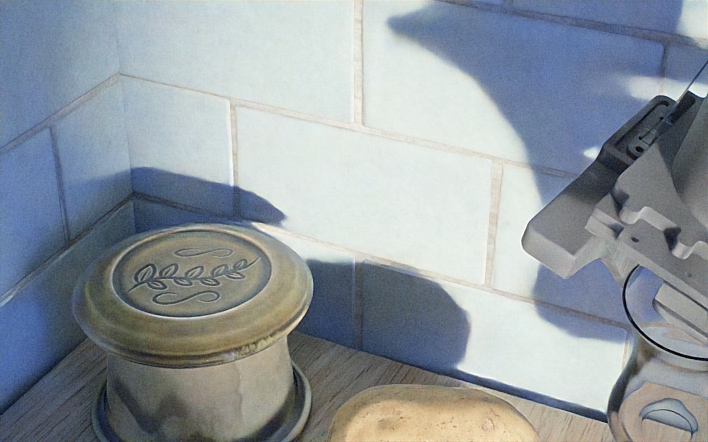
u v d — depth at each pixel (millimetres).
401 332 683
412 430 532
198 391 582
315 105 636
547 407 646
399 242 654
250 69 644
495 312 648
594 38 550
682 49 534
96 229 700
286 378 621
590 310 620
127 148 708
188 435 592
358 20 603
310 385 661
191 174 696
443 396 542
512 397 653
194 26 647
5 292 635
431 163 621
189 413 587
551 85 571
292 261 613
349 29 606
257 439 607
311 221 674
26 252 643
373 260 670
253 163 673
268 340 568
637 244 385
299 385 651
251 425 601
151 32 661
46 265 665
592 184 430
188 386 580
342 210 661
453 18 577
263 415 605
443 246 642
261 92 647
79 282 602
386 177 638
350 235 666
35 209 642
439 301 661
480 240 630
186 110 676
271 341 569
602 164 439
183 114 678
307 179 661
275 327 572
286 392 621
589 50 554
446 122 606
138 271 602
